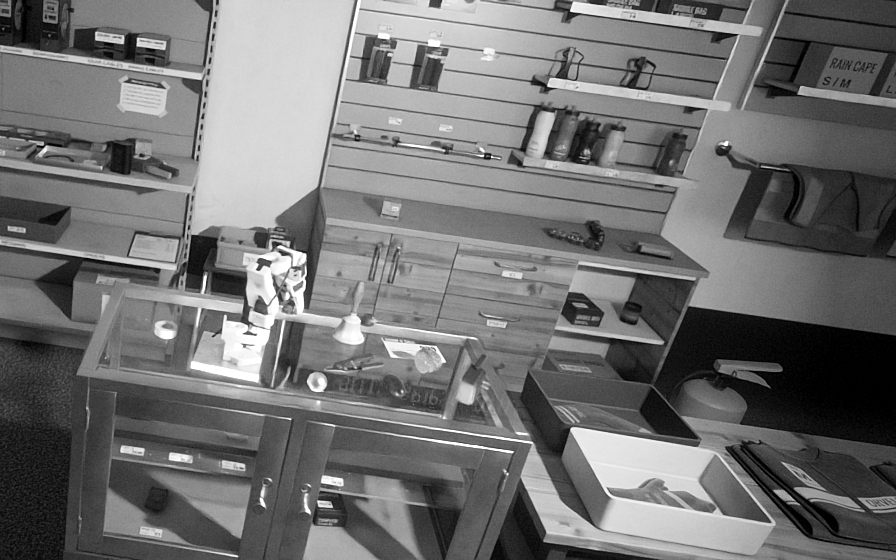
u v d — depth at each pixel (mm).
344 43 3364
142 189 3673
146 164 3269
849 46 3194
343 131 3486
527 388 2128
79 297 3518
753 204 3509
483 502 1714
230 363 1728
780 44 3200
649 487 1816
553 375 2149
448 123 3435
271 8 3330
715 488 1841
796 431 3752
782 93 3211
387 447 1675
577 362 3638
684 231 3584
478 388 1721
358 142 3501
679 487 1865
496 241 3192
